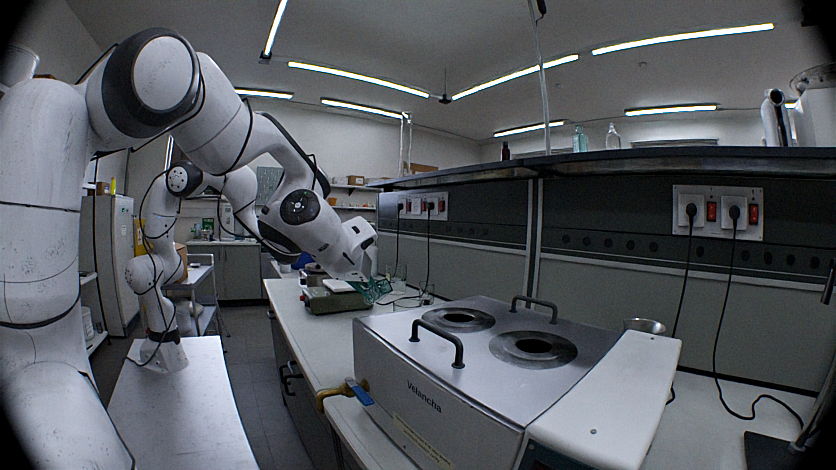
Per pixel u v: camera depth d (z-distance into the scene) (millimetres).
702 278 471
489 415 239
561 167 908
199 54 225
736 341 346
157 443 307
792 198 226
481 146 6523
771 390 207
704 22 939
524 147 5527
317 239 455
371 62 2859
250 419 1318
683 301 515
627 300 669
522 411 236
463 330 466
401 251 1679
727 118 2080
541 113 4060
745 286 349
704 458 179
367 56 2718
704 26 749
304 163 498
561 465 162
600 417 190
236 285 3283
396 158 5321
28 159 53
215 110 264
